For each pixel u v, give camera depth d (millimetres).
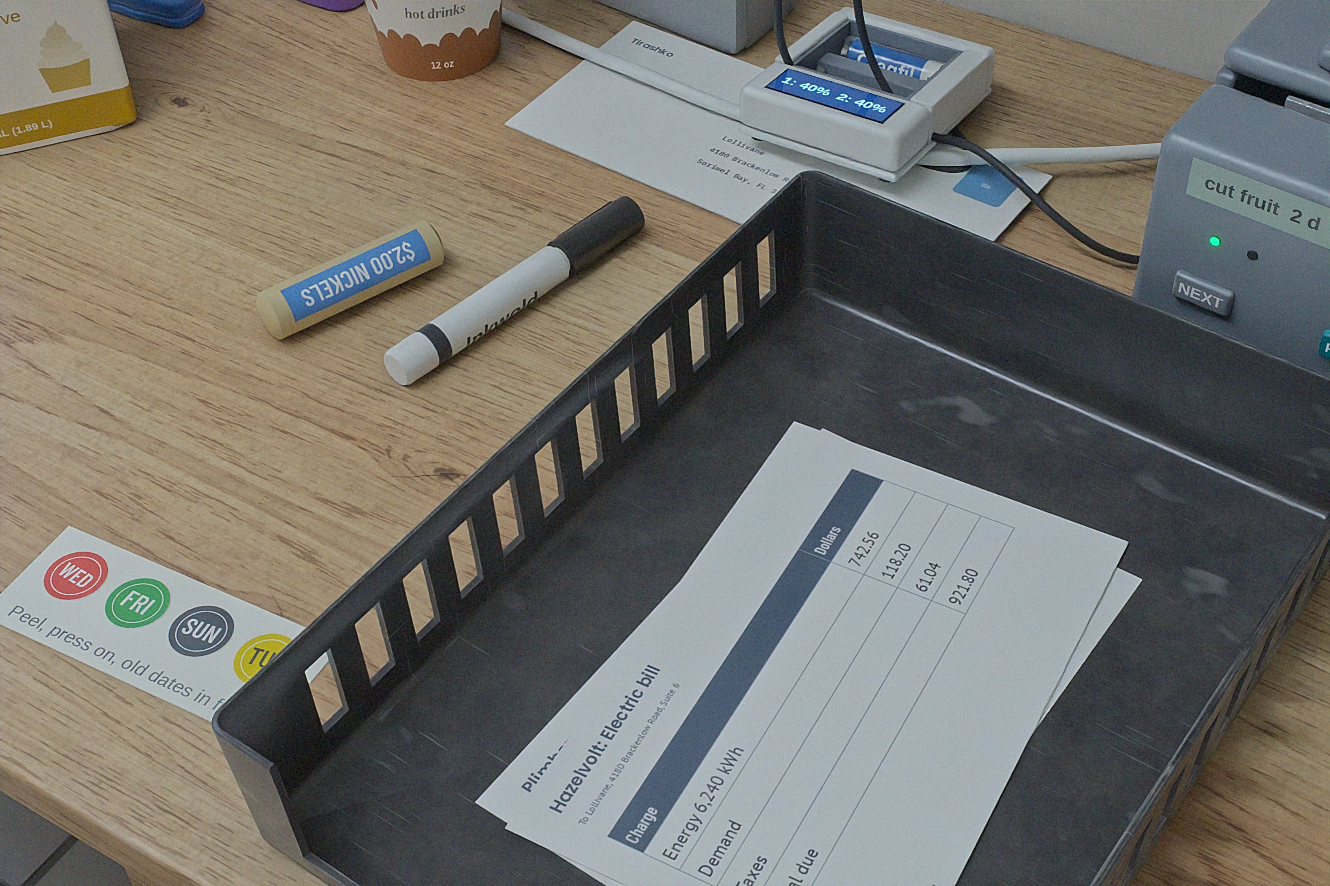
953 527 713
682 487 733
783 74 873
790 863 611
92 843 653
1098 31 949
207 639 690
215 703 670
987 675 663
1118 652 670
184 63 958
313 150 903
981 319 763
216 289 832
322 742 639
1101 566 697
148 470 754
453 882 612
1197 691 657
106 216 871
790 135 864
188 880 622
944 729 647
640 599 694
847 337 792
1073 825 620
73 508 740
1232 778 636
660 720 653
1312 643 676
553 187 877
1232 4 899
